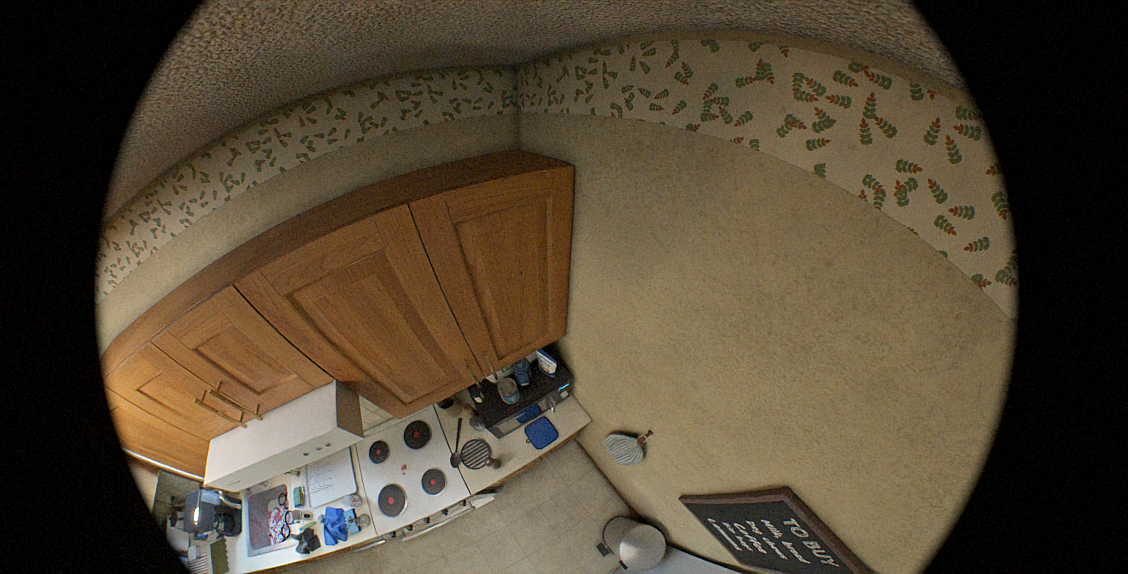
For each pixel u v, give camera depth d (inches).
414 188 16.61
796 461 10.56
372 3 3.66
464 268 20.58
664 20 6.83
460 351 26.99
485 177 17.45
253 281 9.00
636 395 28.28
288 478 27.31
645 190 15.70
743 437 15.02
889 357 5.03
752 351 12.79
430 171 20.86
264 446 10.80
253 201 11.98
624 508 55.96
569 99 17.06
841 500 6.80
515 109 23.99
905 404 4.07
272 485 24.34
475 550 45.17
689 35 7.42
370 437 40.43
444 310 21.97
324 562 28.97
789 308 9.85
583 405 49.14
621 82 12.48
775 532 11.75
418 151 21.07
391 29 6.20
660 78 10.30
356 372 18.99
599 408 41.55
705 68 8.00
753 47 5.57
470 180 17.01
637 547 34.09
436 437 43.10
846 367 7.25
